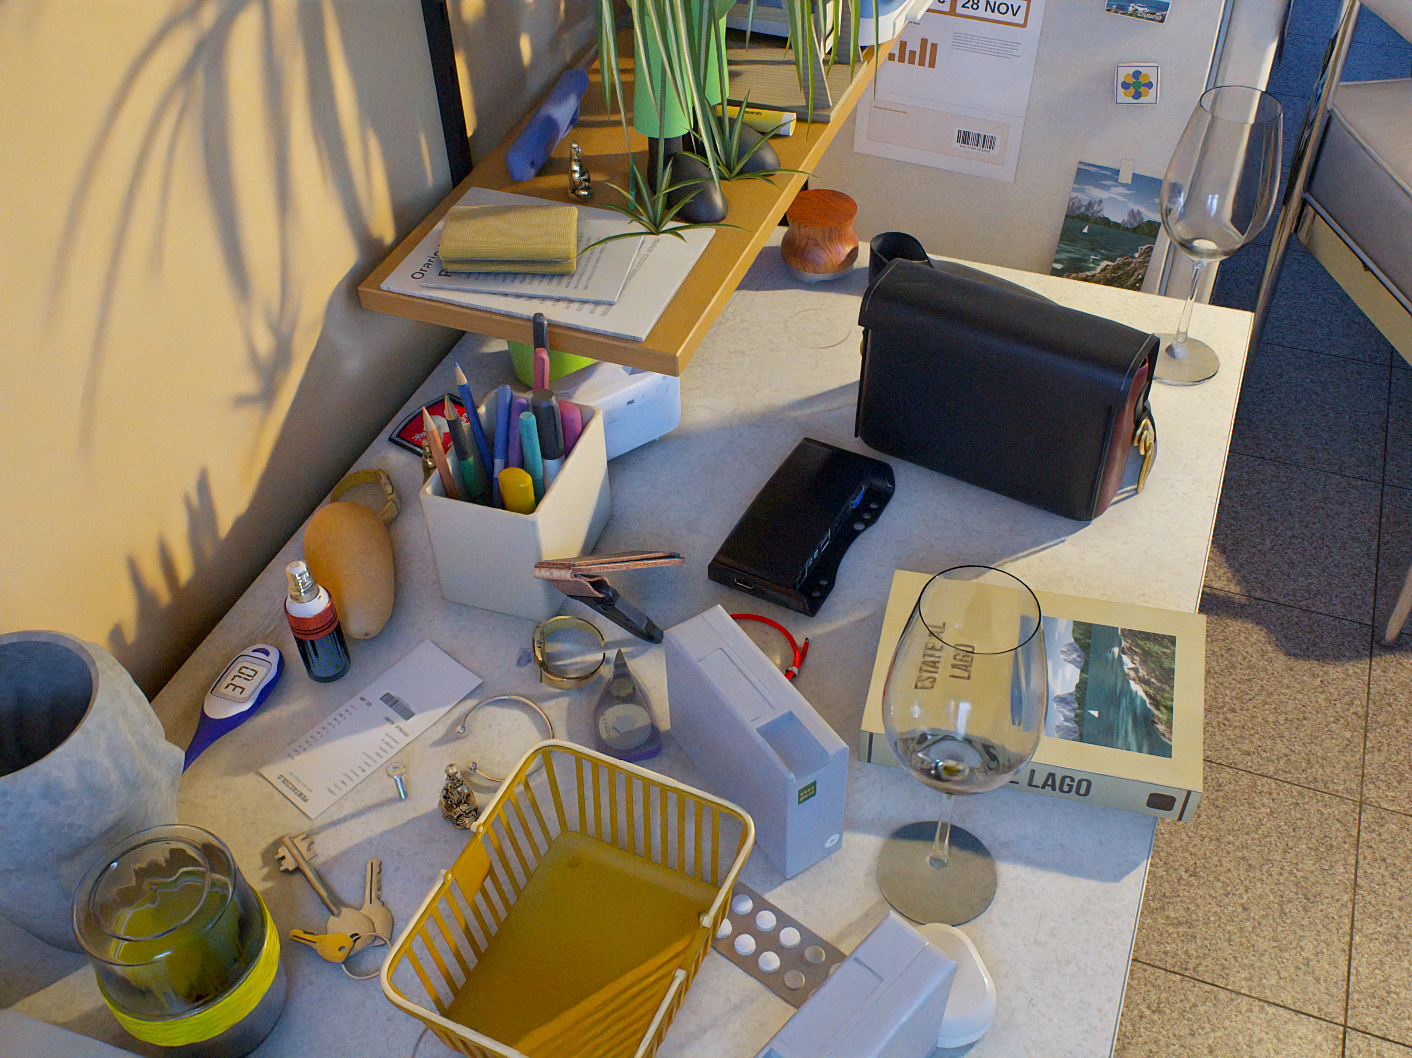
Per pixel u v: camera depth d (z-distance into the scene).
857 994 0.651
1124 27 1.584
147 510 0.899
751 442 1.096
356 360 1.088
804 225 1.211
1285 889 1.647
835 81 1.238
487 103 1.185
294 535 1.035
